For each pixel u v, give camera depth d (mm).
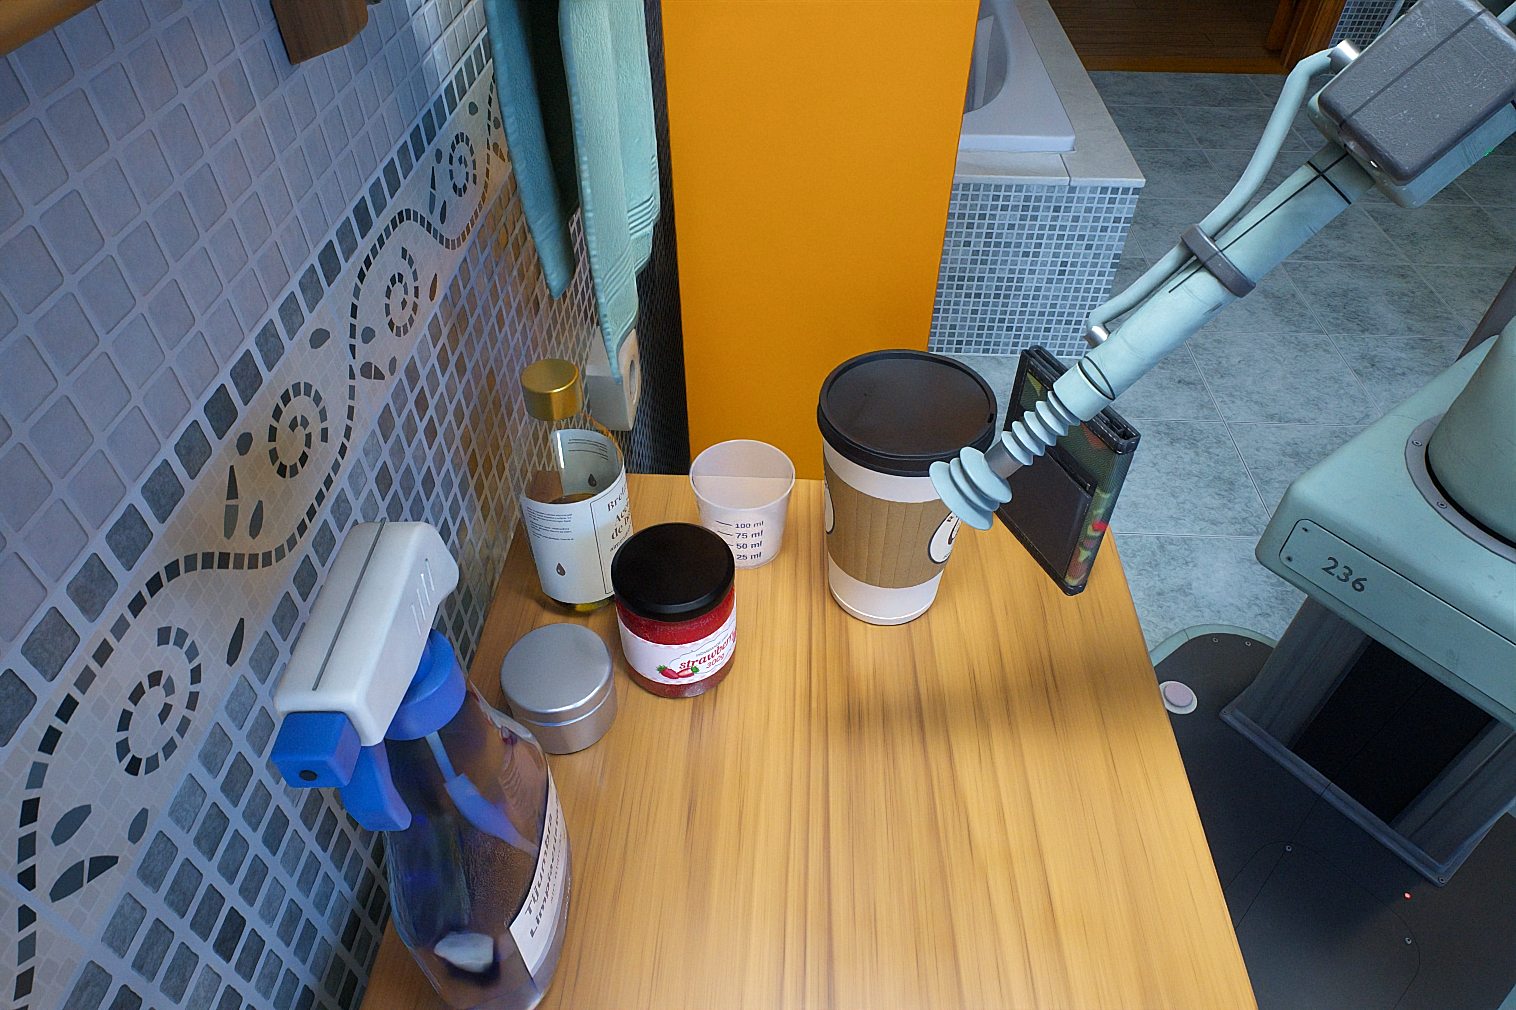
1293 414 1990
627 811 480
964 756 503
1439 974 936
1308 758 1078
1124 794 488
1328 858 1021
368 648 253
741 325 1056
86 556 275
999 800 485
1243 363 2121
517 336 693
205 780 336
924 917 442
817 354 1079
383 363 469
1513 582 553
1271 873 1009
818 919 442
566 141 643
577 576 540
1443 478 602
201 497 328
